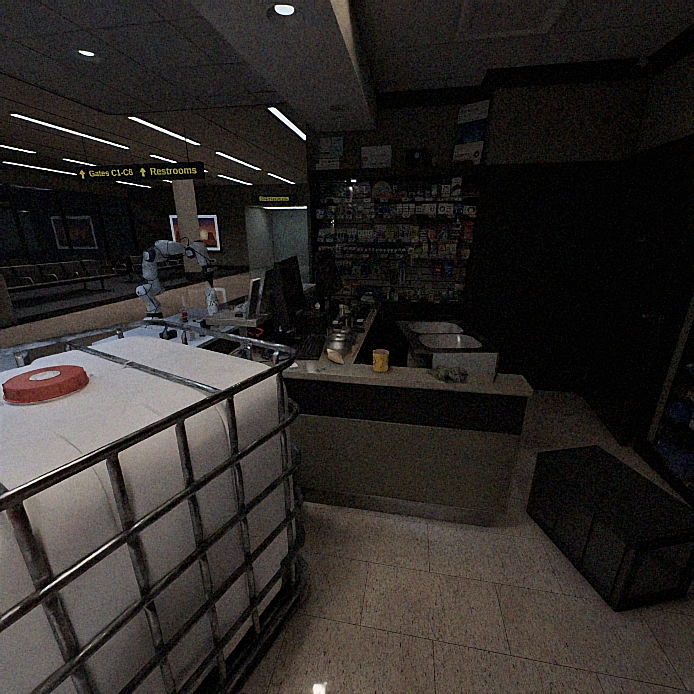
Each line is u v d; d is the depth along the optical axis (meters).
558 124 2.929
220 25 1.737
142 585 0.837
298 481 2.054
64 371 1.047
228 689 1.177
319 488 2.040
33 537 0.626
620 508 1.547
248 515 1.173
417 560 1.767
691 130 2.302
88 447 0.792
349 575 1.689
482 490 1.844
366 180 3.367
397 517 2.034
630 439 2.801
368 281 3.955
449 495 1.892
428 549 1.829
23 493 0.589
